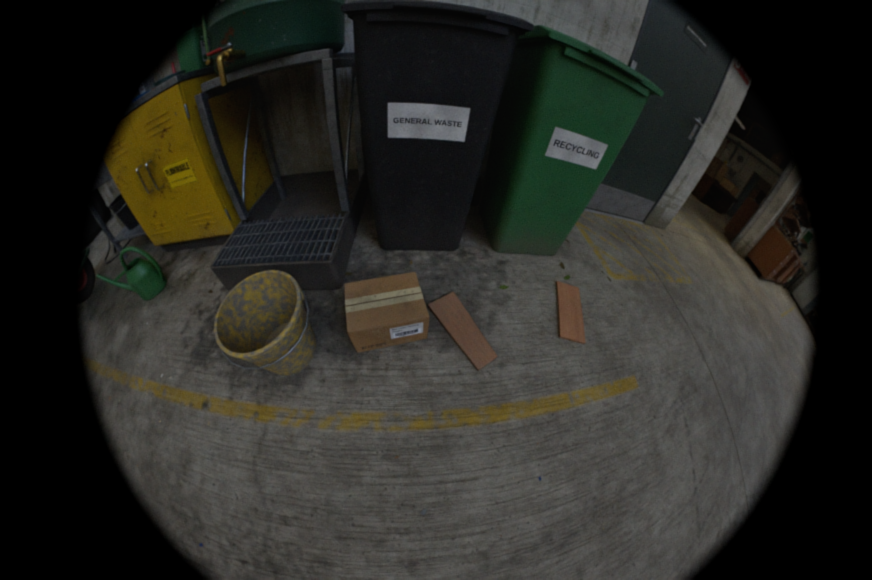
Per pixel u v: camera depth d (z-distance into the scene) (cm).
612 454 58.8
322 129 99.2
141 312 60.3
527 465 57.1
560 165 73.3
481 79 49.4
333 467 50.7
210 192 66.5
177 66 38.5
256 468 44.7
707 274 145.3
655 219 167.2
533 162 72.5
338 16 42.4
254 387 58.9
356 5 28.0
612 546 39.0
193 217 72.1
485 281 98.4
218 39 25.5
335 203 120.1
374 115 55.4
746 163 345.5
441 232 97.0
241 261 70.2
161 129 37.0
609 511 46.8
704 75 59.8
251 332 61.2
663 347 88.3
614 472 54.9
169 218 66.9
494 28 36.5
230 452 44.8
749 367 85.3
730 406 68.2
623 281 113.0
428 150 67.2
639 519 43.4
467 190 81.2
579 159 70.8
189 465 36.9
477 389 70.5
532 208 89.7
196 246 89.3
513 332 84.8
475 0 56.1
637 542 38.2
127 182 42.2
